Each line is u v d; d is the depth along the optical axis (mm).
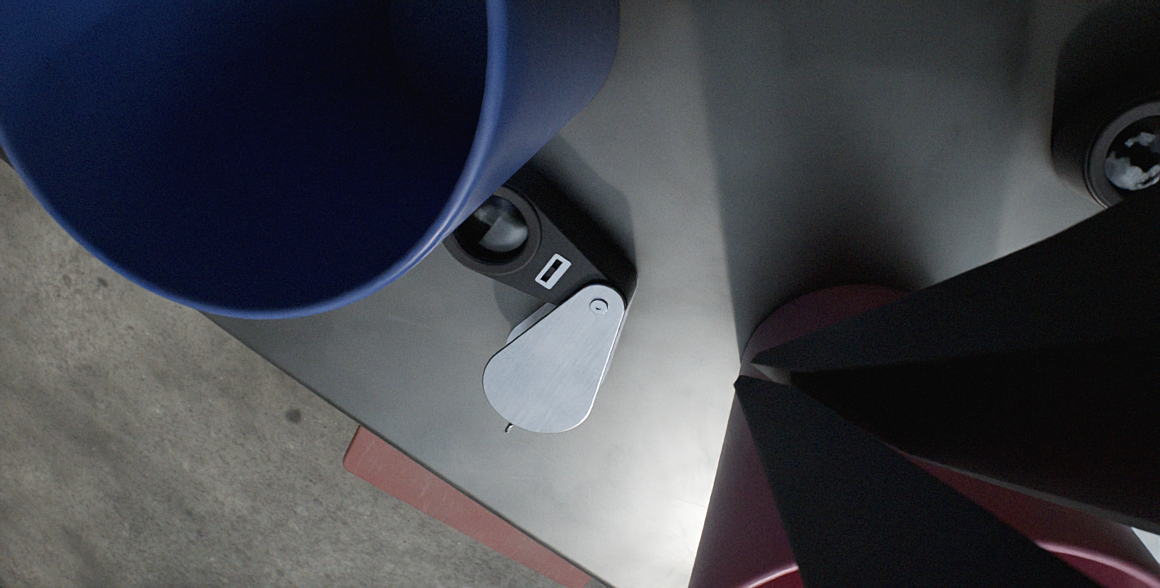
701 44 146
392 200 114
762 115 150
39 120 81
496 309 189
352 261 87
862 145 147
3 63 76
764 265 165
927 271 156
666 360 183
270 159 113
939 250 153
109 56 90
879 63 139
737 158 155
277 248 94
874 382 51
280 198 106
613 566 224
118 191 88
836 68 142
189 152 100
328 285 80
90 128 87
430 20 153
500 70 59
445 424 212
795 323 149
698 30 145
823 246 159
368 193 117
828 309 148
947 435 53
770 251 163
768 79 146
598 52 119
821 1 136
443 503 637
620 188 165
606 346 163
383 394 213
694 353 180
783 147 152
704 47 146
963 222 149
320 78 133
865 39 138
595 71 123
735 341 176
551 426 178
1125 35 124
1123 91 122
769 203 158
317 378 216
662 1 144
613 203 167
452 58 156
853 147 148
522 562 650
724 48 145
